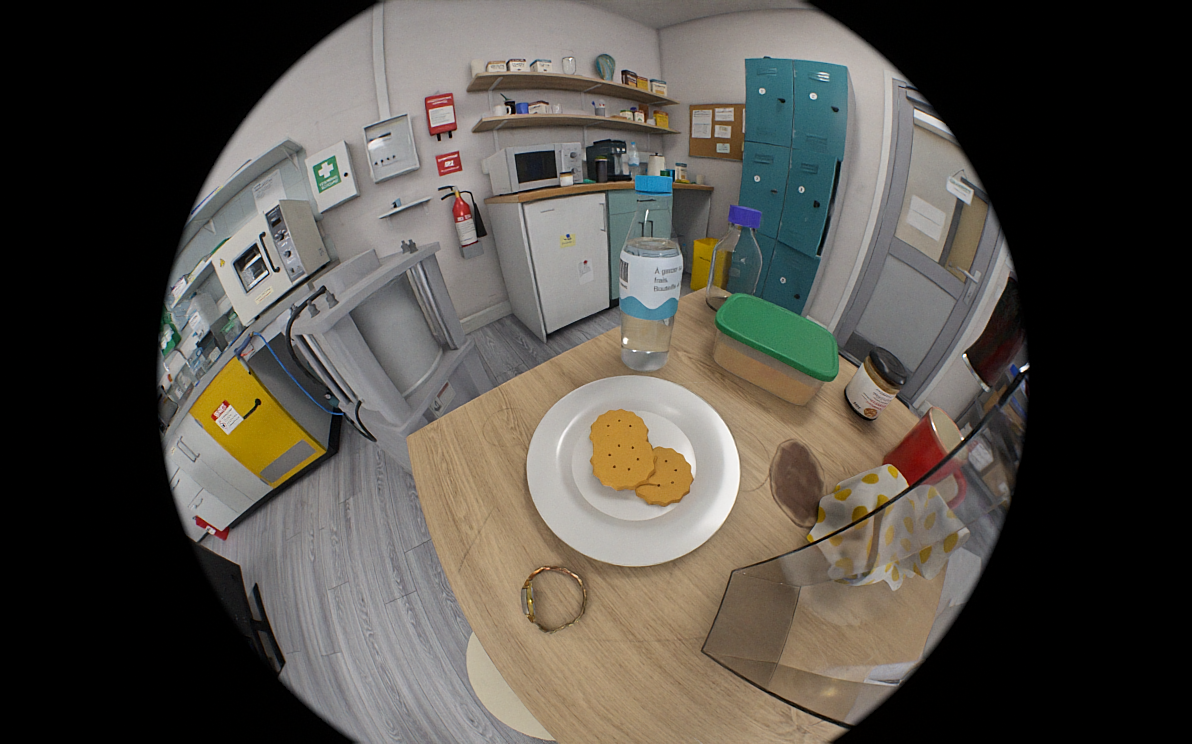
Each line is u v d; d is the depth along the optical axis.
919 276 0.667
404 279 0.569
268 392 0.578
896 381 0.164
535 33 0.619
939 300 0.581
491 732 0.241
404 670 0.353
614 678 0.097
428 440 0.252
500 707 0.174
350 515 0.783
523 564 0.165
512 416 0.273
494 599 0.142
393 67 0.402
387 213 0.919
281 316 0.536
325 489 0.855
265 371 0.581
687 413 0.243
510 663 0.105
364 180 0.787
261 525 0.554
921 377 0.847
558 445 0.227
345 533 0.712
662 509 0.188
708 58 0.823
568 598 0.145
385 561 0.667
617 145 1.179
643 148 1.678
